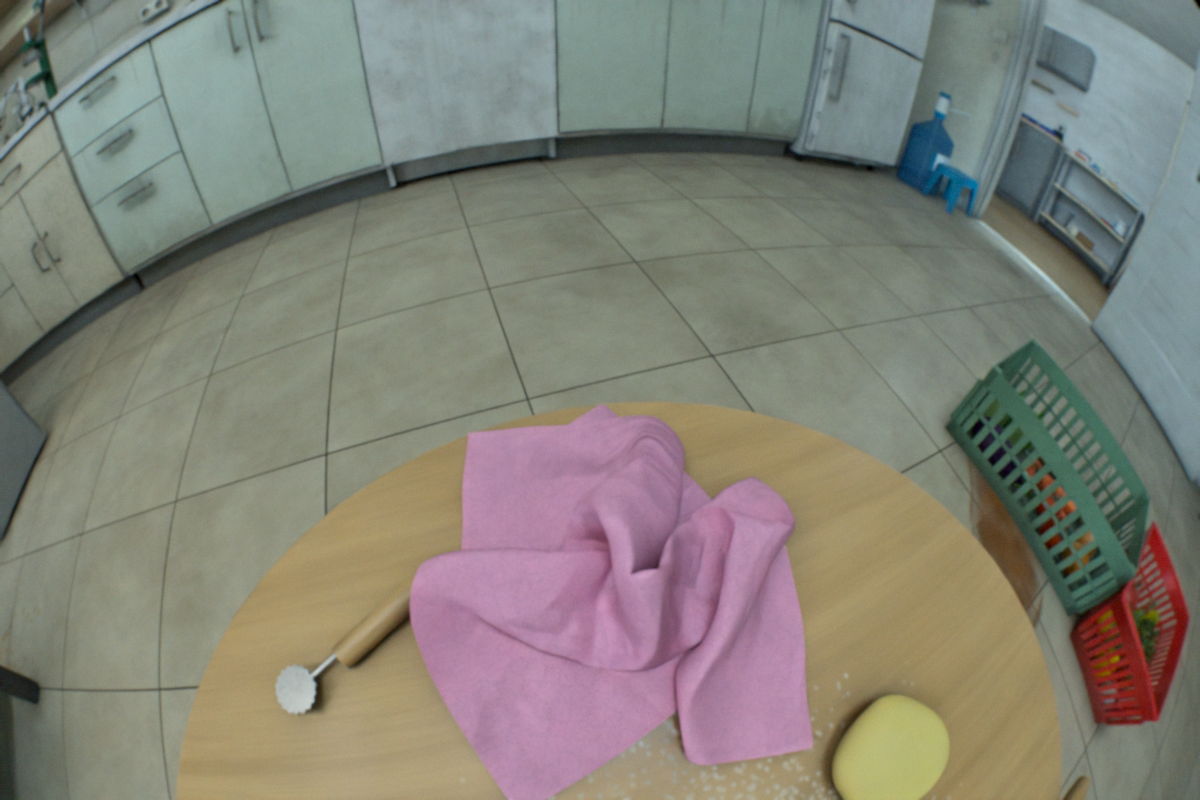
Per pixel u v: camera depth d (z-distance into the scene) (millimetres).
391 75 934
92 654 371
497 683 232
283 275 978
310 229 1154
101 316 1041
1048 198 1924
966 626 230
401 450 622
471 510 303
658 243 983
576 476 310
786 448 335
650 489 244
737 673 227
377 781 193
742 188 1266
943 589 251
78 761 248
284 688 211
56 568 445
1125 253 1303
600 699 227
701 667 206
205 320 887
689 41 1061
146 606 442
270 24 641
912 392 693
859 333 794
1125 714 184
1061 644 361
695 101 1263
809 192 1314
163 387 738
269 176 1020
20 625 346
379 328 801
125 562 481
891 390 694
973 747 172
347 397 690
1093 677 285
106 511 537
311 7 658
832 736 202
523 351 745
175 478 588
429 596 240
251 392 709
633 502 229
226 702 208
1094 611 335
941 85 1274
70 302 878
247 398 700
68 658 350
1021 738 161
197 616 448
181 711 361
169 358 803
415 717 220
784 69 1181
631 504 227
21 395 809
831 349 757
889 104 1268
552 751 209
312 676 218
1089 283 1431
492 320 800
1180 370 493
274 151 965
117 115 563
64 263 766
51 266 731
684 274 898
